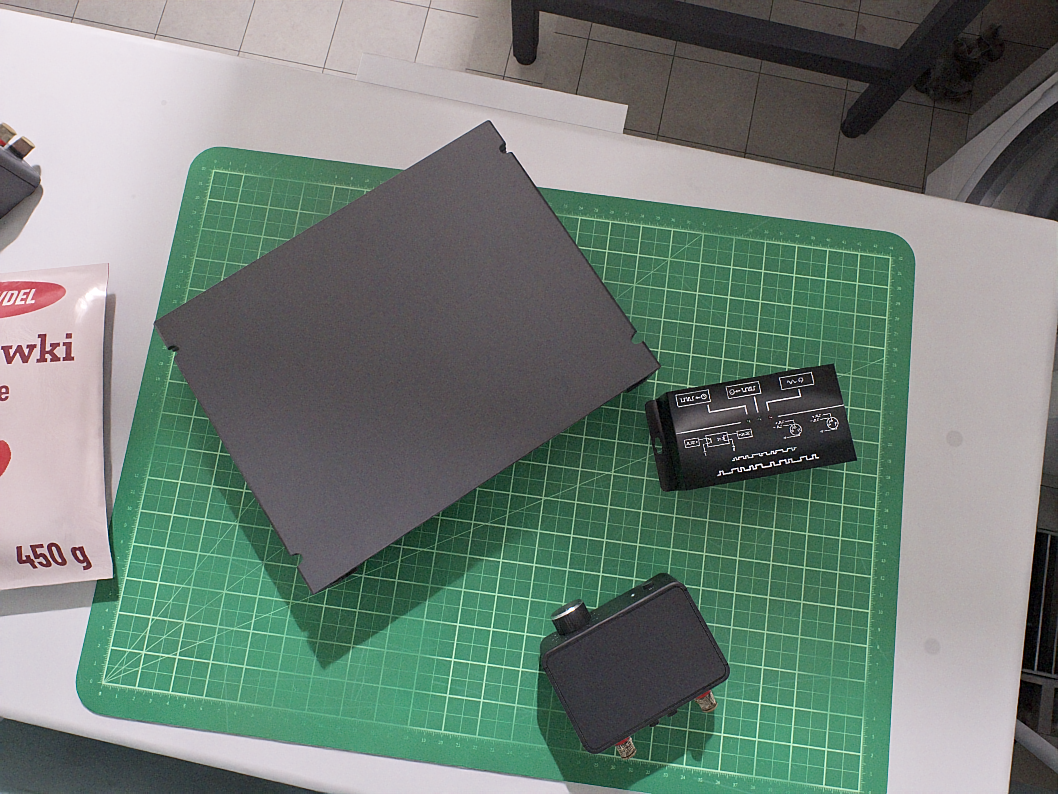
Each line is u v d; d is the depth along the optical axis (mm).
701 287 519
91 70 548
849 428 465
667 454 498
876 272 521
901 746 473
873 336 513
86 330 485
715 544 490
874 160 1444
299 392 445
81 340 481
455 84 567
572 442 501
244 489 496
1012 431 506
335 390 446
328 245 460
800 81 1471
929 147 1448
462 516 493
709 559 489
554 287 456
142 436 501
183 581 486
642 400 506
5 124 494
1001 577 490
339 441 441
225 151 535
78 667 477
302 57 1477
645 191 533
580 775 467
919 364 513
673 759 469
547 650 432
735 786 467
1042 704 1283
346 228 462
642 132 1453
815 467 461
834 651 480
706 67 1475
